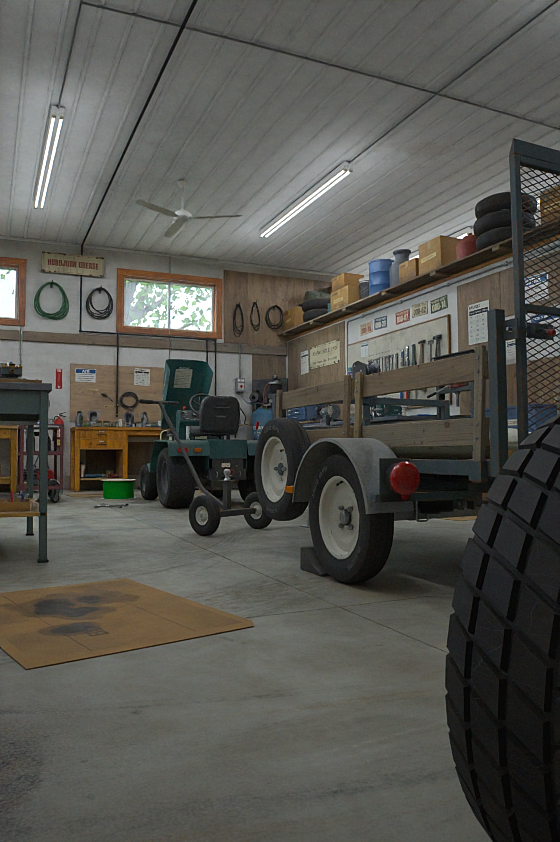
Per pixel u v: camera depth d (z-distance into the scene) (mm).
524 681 445
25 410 3114
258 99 5754
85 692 1399
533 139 6484
